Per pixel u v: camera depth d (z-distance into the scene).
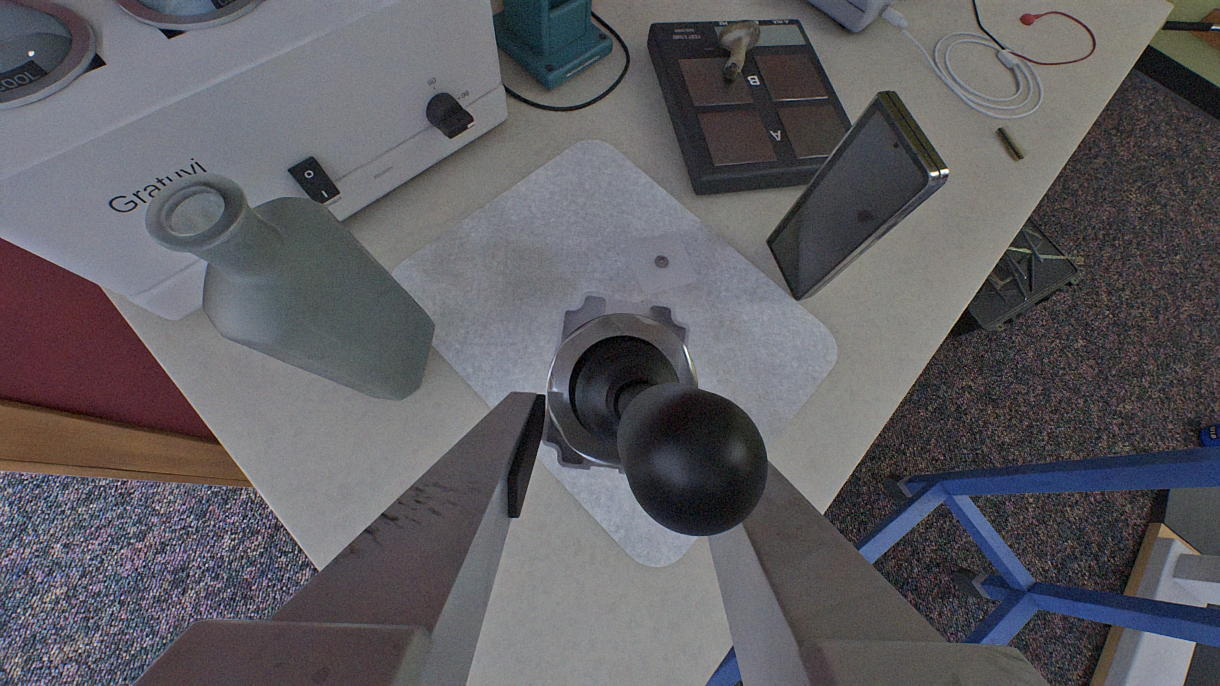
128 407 0.524
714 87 0.421
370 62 0.276
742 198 0.417
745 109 0.418
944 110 0.495
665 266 0.372
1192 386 1.448
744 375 0.348
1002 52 0.536
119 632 0.914
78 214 0.223
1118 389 1.410
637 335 0.085
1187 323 1.542
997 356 1.403
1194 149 1.897
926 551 1.160
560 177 0.397
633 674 0.272
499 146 0.406
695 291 0.371
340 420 0.305
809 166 0.401
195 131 0.235
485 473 0.069
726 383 0.344
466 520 0.058
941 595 1.124
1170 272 1.621
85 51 0.220
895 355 0.374
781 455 0.332
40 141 0.203
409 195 0.377
